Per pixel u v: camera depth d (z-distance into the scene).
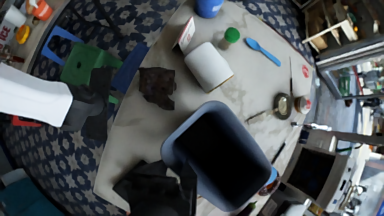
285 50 0.367
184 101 0.331
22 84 0.071
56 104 0.131
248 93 0.347
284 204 0.683
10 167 0.627
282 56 0.364
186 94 0.331
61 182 0.925
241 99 0.345
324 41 0.939
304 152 0.870
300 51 1.224
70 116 0.171
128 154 0.315
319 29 0.938
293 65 0.369
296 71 0.370
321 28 0.948
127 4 1.031
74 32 0.970
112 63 0.733
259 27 0.358
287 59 0.367
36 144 0.890
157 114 0.324
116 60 0.760
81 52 0.573
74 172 0.956
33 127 0.890
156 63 0.325
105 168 0.308
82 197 0.952
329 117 1.288
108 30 1.014
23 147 0.839
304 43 1.243
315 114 1.237
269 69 0.357
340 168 0.397
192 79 0.333
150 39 1.053
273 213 0.723
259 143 0.350
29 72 0.287
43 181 0.877
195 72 0.279
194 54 0.260
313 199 0.490
